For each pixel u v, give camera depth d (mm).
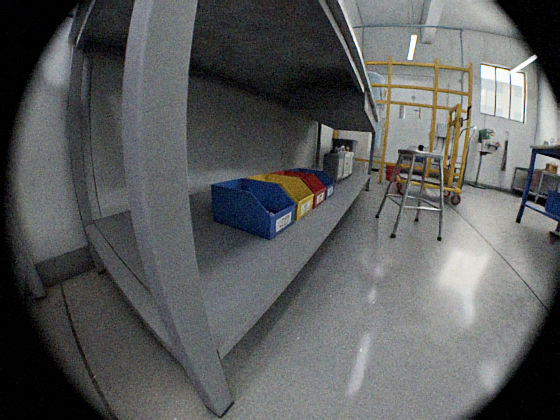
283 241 528
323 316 504
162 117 115
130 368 273
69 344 256
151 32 88
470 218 1399
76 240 486
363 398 273
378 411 242
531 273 559
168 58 105
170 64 108
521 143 3205
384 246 923
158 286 141
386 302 549
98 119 499
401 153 1033
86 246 519
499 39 2766
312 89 1076
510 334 320
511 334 319
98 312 380
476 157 3990
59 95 356
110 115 535
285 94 1277
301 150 2089
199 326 176
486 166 3884
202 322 180
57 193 414
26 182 316
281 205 663
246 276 372
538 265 604
